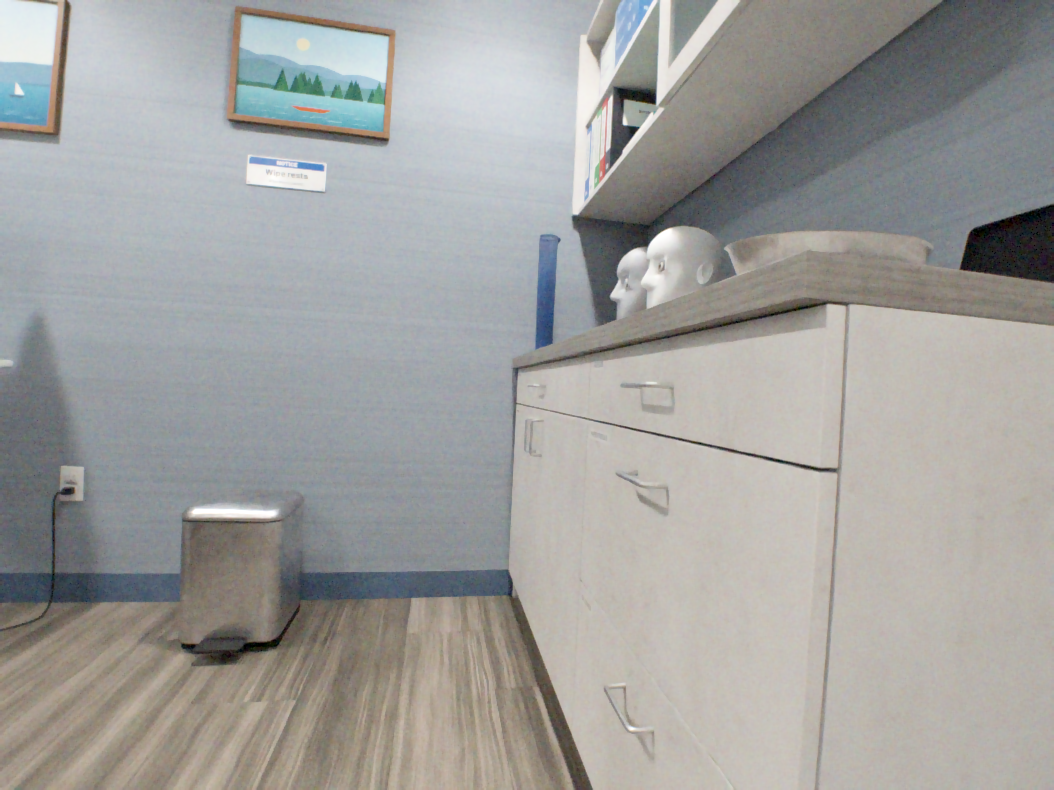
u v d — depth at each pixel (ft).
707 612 1.686
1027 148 2.158
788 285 1.261
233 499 4.677
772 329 1.425
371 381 5.767
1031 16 2.141
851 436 1.234
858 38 2.867
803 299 1.214
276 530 4.533
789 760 1.260
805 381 1.285
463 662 4.537
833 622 1.234
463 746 3.449
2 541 5.067
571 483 3.454
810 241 1.402
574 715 3.118
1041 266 1.858
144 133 5.269
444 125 5.877
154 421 5.337
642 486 2.015
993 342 1.319
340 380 5.701
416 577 5.884
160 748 3.229
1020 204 2.184
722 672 1.579
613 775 2.429
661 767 1.944
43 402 5.126
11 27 4.967
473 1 5.917
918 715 1.292
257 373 5.531
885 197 2.904
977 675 1.329
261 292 5.526
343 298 5.693
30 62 5.010
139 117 5.256
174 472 5.383
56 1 5.019
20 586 5.093
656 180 5.008
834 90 3.325
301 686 4.030
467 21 5.908
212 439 5.452
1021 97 2.184
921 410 1.275
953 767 1.320
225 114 5.421
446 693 4.055
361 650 4.644
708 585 1.689
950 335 1.290
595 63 6.117
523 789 3.090
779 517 1.357
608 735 2.526
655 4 4.086
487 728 3.652
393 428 5.822
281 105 5.497
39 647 4.295
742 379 1.558
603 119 5.395
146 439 5.324
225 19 5.401
